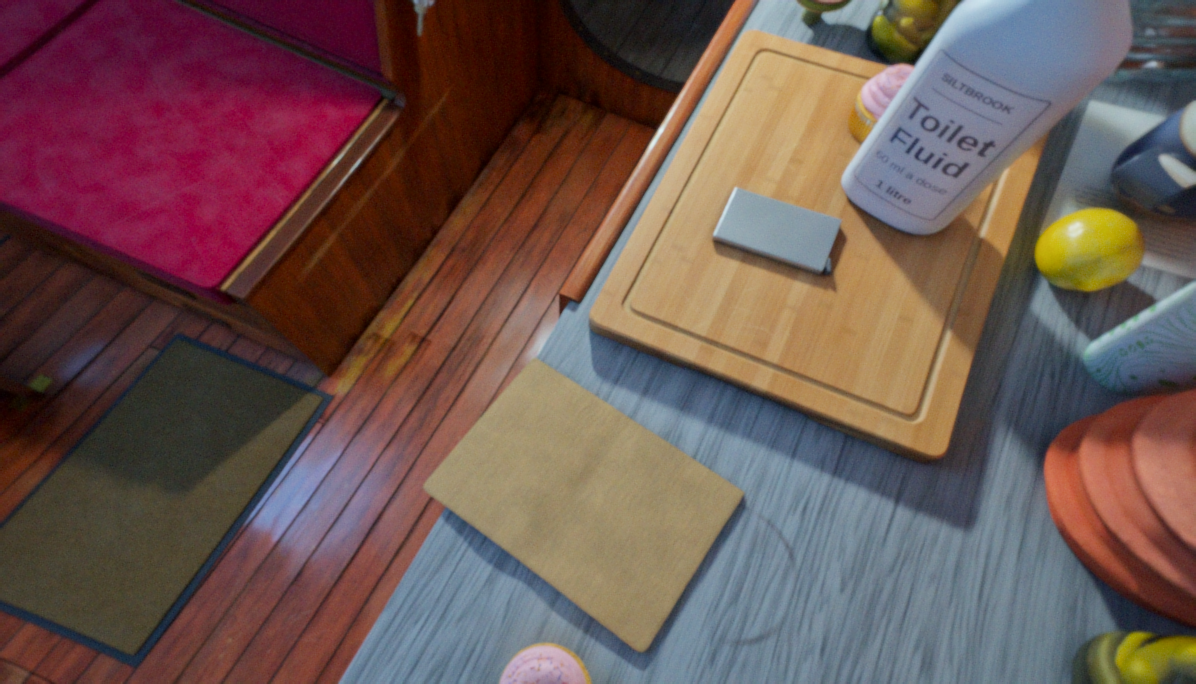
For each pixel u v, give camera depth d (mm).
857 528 512
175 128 1215
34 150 1191
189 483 1393
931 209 558
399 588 488
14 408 1463
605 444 530
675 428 541
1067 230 569
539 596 487
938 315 565
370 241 1389
